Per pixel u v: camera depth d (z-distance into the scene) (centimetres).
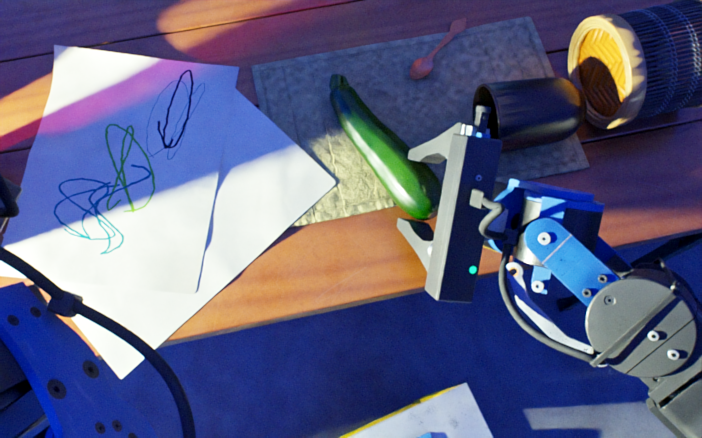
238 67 69.0
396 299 136.9
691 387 35.5
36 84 68.2
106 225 62.0
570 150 64.9
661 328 35.7
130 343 27.2
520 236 42.0
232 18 71.6
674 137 65.9
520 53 69.4
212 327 58.4
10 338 25.2
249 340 133.6
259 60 69.4
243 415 127.9
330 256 61.0
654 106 59.3
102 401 27.3
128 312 58.9
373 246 61.4
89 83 68.2
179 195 63.2
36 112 66.9
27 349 25.5
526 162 64.4
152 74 68.6
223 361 131.9
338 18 71.6
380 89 67.6
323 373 131.0
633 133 66.5
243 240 61.5
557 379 130.7
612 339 37.2
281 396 129.3
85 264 60.5
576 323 135.0
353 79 68.1
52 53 70.0
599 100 64.0
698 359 35.0
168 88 68.0
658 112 61.2
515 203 45.5
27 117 66.7
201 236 61.5
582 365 131.7
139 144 65.3
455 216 41.6
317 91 67.5
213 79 68.4
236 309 59.0
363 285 59.9
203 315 58.8
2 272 60.3
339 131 65.7
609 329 37.2
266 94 67.4
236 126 66.2
